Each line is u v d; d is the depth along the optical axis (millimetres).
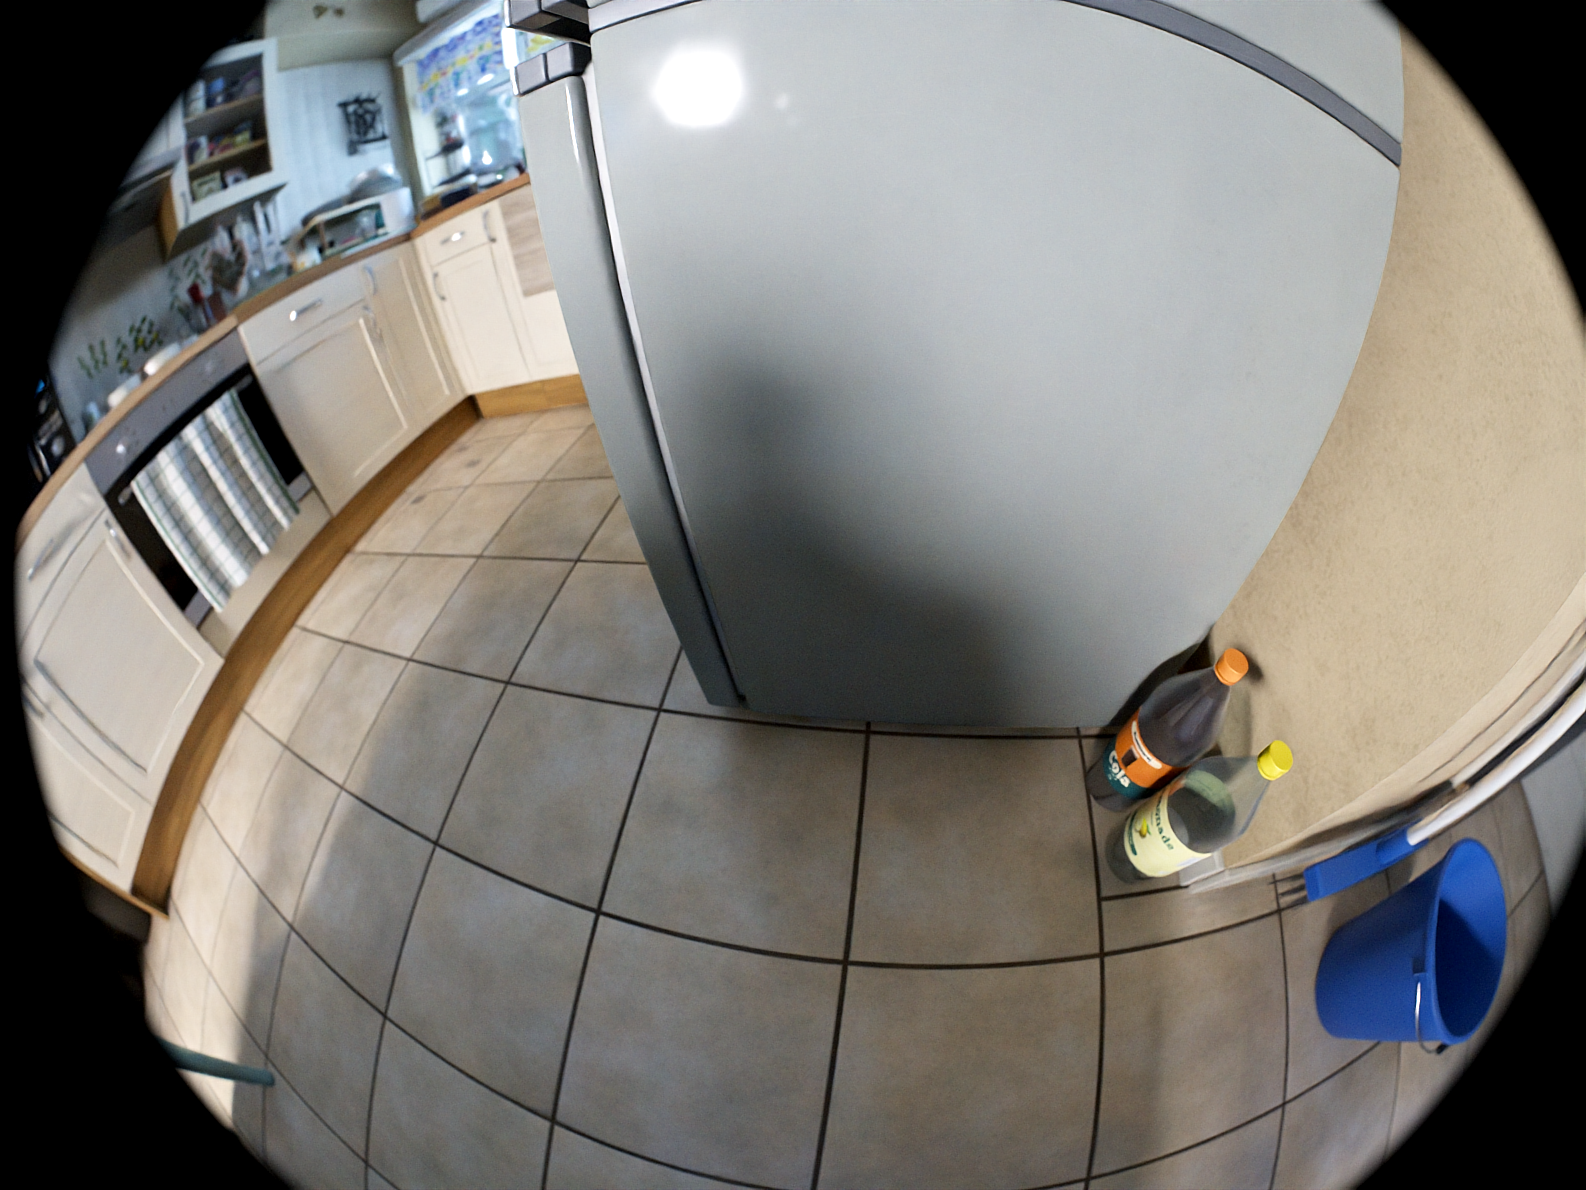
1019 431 326
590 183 222
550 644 835
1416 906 173
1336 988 231
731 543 445
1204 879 432
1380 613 238
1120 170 180
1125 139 164
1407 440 192
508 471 1338
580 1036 378
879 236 242
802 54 160
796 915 513
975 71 156
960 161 200
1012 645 505
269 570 790
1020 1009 399
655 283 275
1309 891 270
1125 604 438
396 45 591
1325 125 89
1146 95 137
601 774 653
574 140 196
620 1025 398
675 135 199
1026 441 331
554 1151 244
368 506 1198
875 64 162
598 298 283
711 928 500
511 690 761
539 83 160
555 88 165
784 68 167
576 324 298
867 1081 355
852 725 703
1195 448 303
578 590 934
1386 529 231
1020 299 257
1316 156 111
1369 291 157
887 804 614
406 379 1235
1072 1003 391
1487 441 101
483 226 1045
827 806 617
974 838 568
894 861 557
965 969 448
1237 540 356
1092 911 472
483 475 1345
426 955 413
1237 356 241
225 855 388
